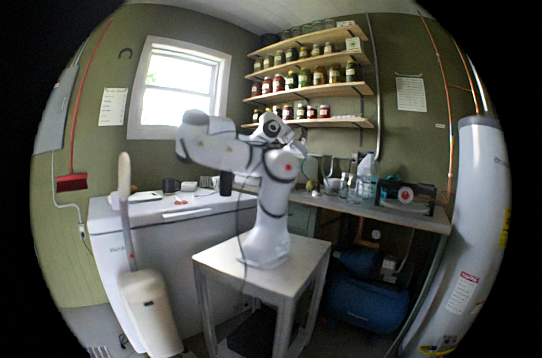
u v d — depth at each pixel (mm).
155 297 602
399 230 1199
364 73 1218
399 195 799
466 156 576
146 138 1222
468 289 465
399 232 1198
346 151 1414
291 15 1322
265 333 884
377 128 1235
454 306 513
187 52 1314
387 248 1259
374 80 1180
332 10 1143
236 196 1207
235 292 1220
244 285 603
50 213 711
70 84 600
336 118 1211
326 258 902
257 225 761
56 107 564
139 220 737
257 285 576
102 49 741
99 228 602
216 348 808
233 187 1422
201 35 1312
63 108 624
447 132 895
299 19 1378
